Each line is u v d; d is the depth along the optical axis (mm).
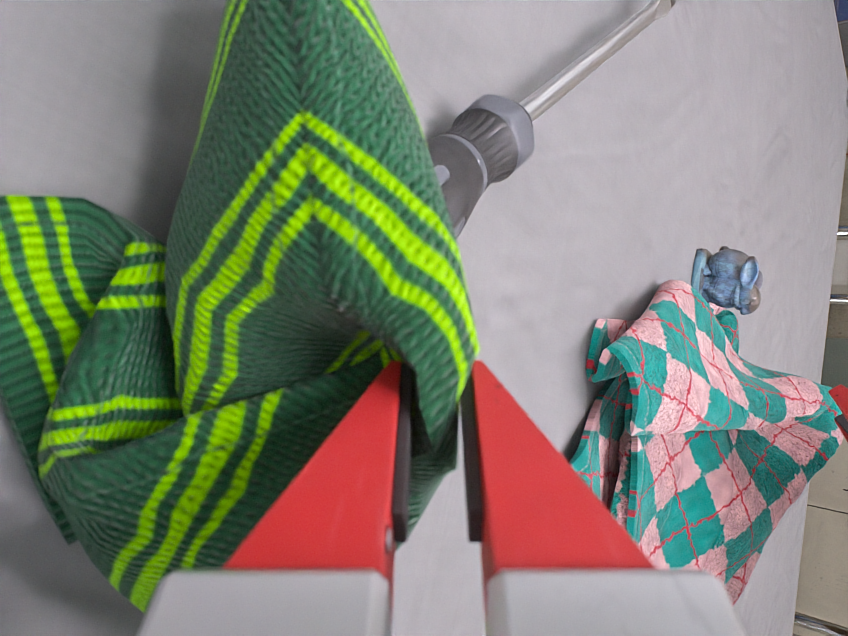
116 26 130
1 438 118
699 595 60
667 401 296
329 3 92
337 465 83
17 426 113
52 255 114
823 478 3098
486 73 231
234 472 106
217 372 110
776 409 355
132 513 102
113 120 130
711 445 341
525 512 74
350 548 70
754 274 403
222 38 103
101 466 100
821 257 839
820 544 3021
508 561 68
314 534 72
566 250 286
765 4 536
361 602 60
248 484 107
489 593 62
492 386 100
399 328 93
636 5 330
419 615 218
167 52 138
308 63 90
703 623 58
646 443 311
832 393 334
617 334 325
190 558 106
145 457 102
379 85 95
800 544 839
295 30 90
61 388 106
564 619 59
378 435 89
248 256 96
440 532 225
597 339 305
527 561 68
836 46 836
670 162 382
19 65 117
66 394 106
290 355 112
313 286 93
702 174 431
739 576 370
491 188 237
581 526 72
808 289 776
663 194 376
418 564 216
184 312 106
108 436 114
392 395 98
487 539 76
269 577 63
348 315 96
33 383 114
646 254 361
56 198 112
